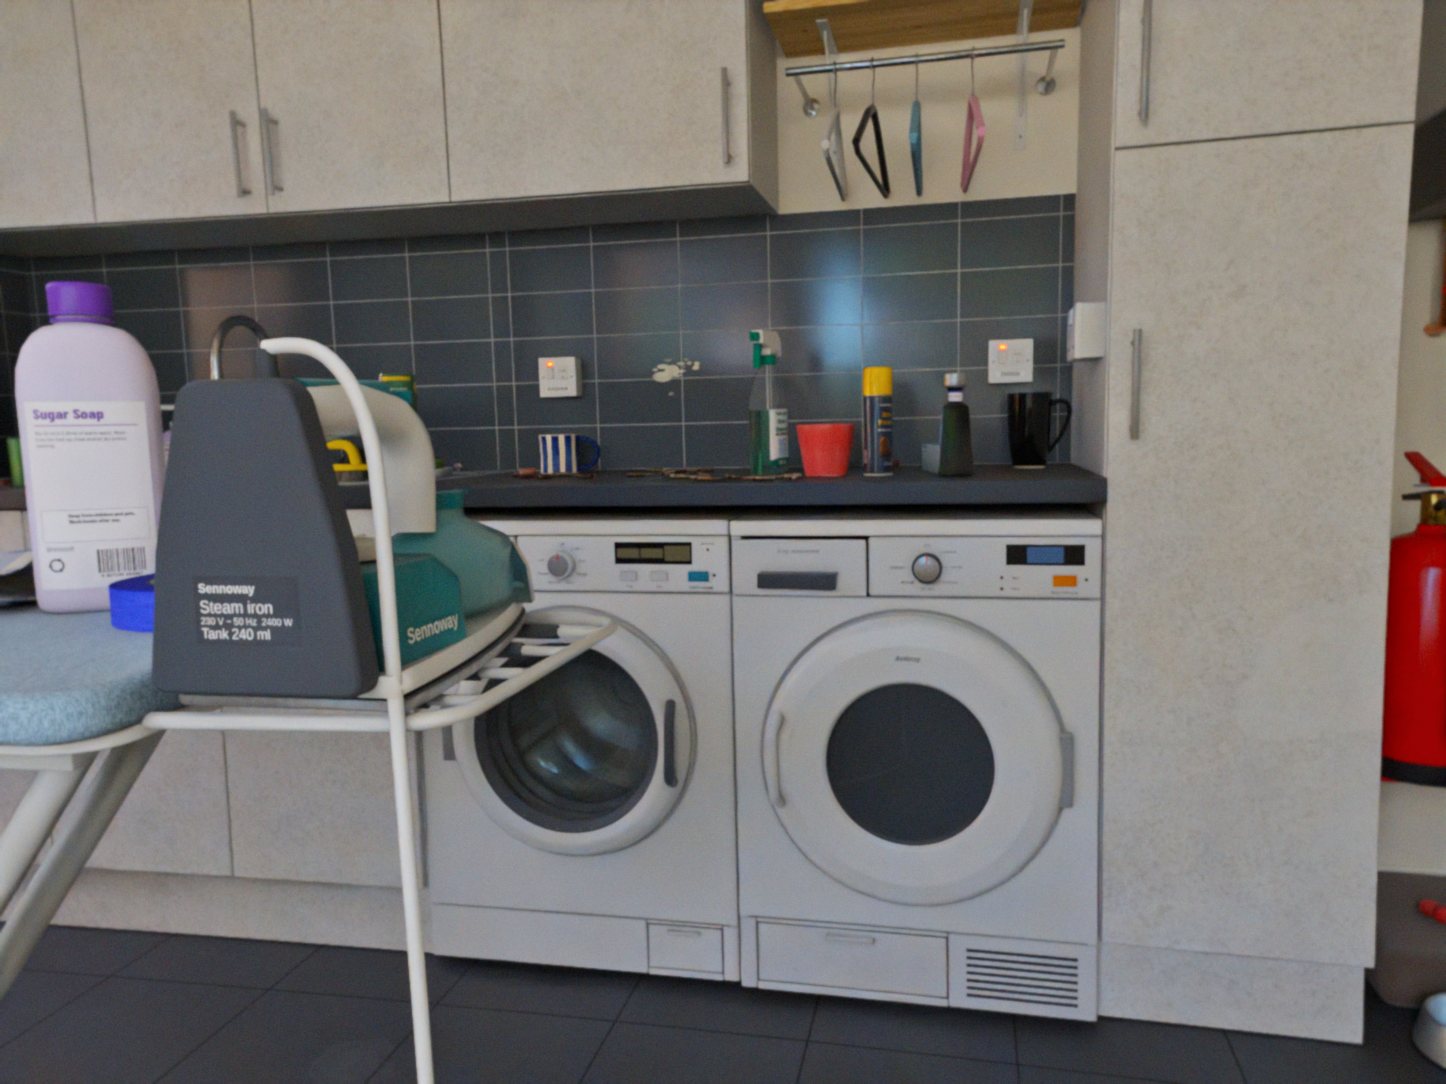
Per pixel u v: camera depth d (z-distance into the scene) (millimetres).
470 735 2015
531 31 2138
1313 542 1697
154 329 2771
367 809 2119
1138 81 1675
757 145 2157
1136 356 1681
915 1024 1891
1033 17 2170
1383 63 1605
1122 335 1721
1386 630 1781
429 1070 509
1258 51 1636
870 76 2333
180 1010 2009
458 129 2193
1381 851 2293
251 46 2269
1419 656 1741
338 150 2255
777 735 1874
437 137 2205
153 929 2321
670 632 1953
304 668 479
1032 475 1857
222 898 2276
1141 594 1760
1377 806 1722
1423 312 2161
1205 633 1746
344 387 484
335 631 473
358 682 475
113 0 2324
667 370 2494
